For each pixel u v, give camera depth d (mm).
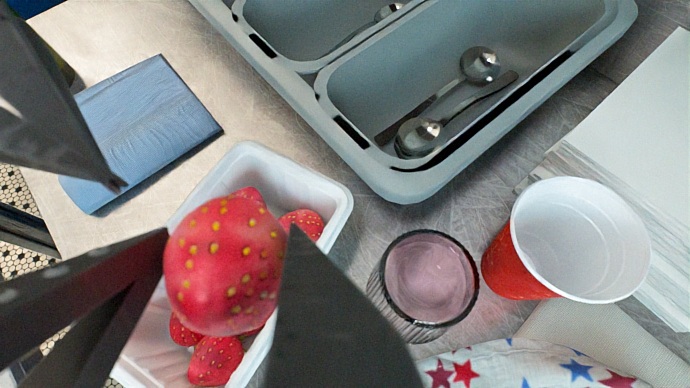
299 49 409
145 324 275
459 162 252
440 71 390
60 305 70
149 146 359
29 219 577
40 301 66
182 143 368
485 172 353
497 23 398
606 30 298
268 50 306
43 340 66
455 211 337
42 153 85
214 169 278
